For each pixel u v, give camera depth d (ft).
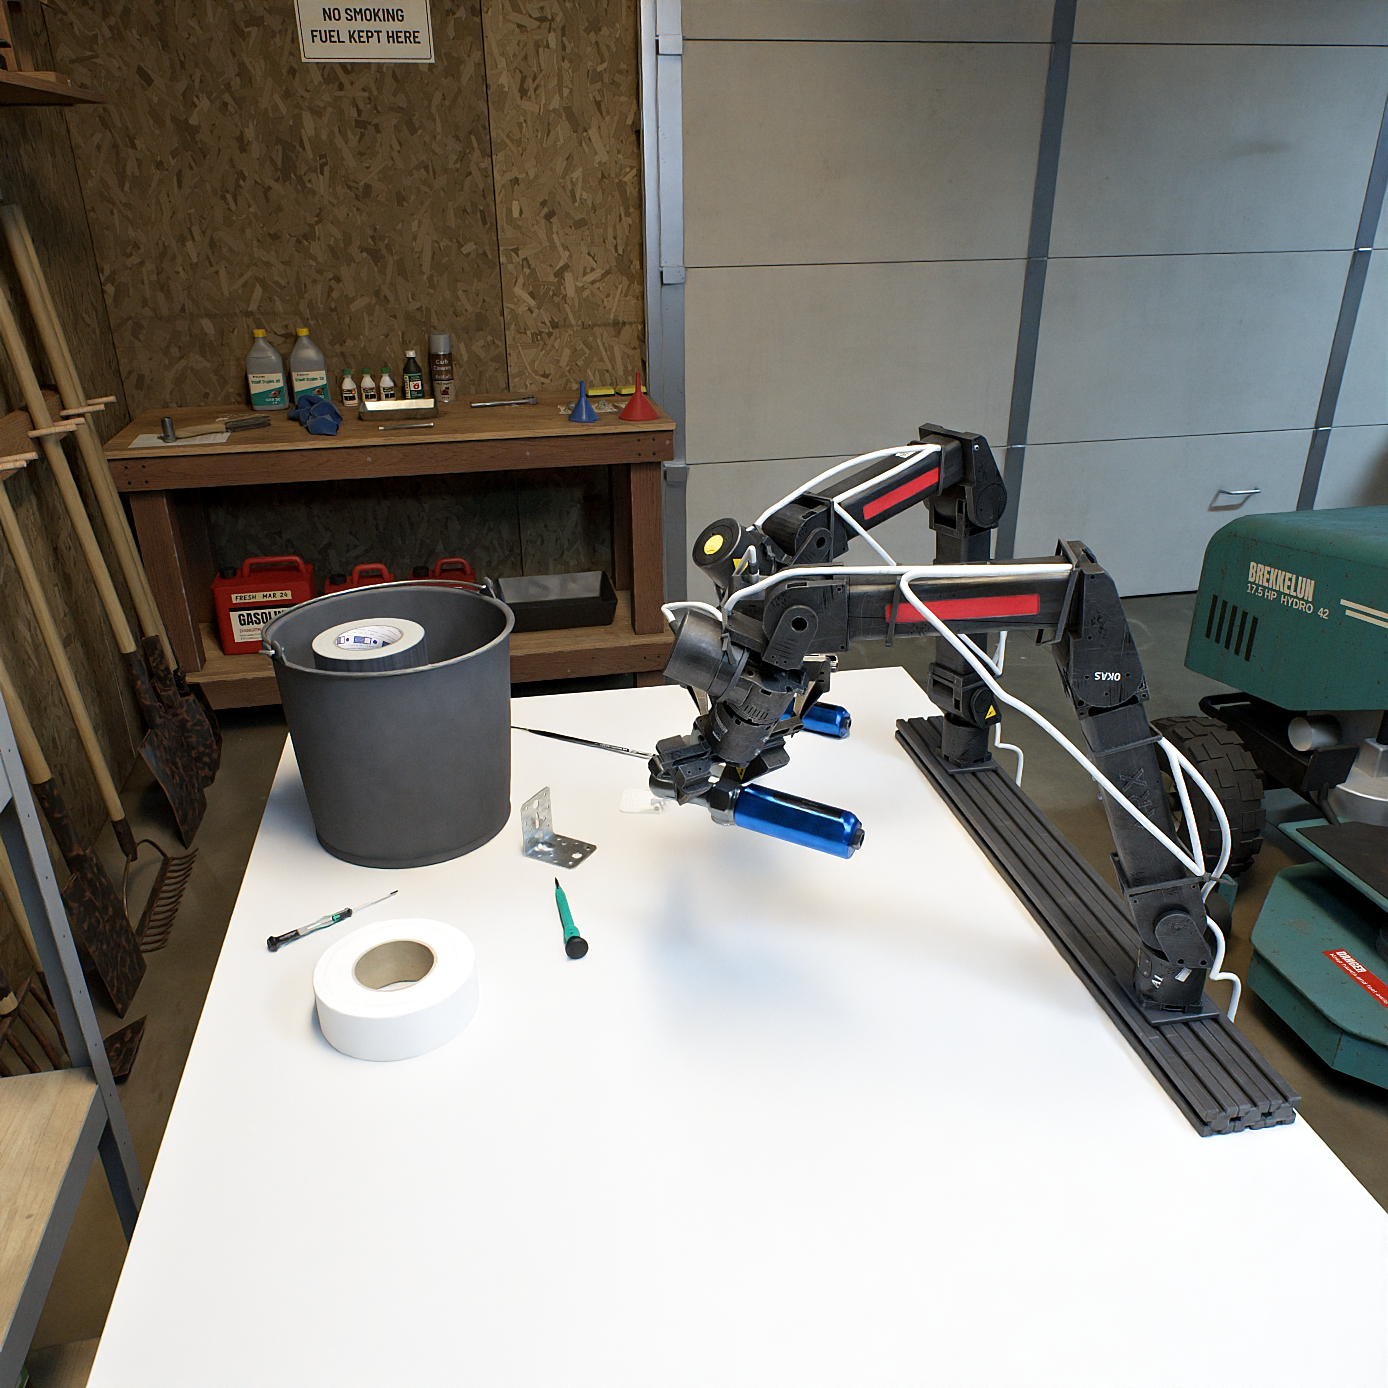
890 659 12.575
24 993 6.093
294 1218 3.020
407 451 10.055
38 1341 5.318
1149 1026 3.513
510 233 11.324
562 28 10.687
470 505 12.360
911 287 12.086
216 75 10.301
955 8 11.061
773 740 3.603
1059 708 11.397
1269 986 6.911
